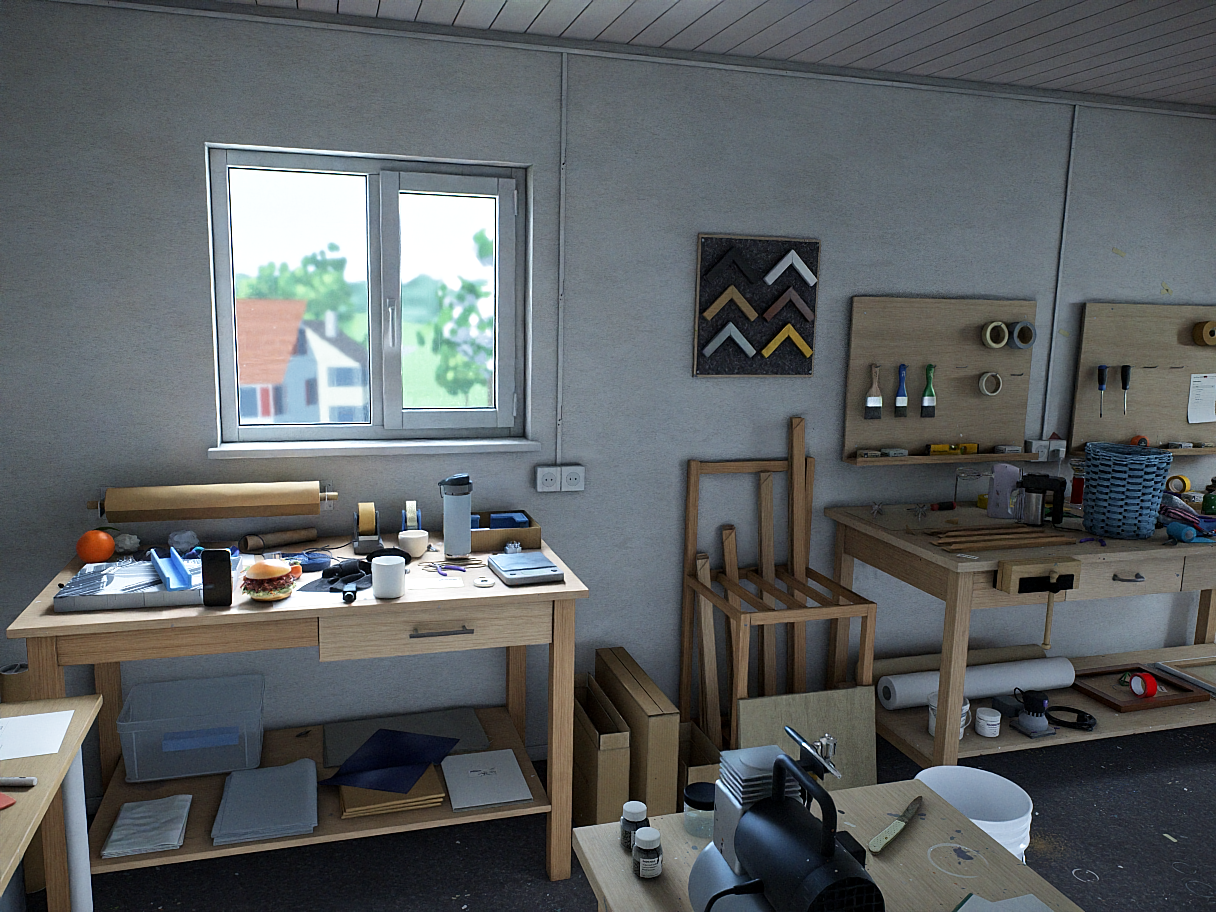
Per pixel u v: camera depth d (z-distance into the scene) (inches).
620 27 115.14
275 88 111.60
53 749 74.66
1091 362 151.10
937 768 105.83
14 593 112.36
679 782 115.48
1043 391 150.80
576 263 125.49
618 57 122.33
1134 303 153.16
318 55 112.35
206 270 112.65
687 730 125.65
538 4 106.93
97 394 111.44
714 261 130.44
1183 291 155.65
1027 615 157.31
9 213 105.87
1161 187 150.95
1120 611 163.08
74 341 109.84
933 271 141.39
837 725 123.68
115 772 110.57
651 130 125.48
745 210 131.16
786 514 140.92
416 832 116.54
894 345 140.14
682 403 133.16
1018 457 145.66
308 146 113.67
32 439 110.24
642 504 133.92
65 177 106.87
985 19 108.77
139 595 92.01
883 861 52.56
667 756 110.67
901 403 140.29
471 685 130.93
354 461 121.33
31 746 75.07
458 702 130.79
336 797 106.14
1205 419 159.22
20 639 113.37
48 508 111.92
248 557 110.78
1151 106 147.86
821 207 134.41
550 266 124.54
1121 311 151.16
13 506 110.81
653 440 132.81
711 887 41.95
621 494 132.74
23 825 64.03
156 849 95.15
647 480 133.54
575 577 105.72
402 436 126.68
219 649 92.73
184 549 111.43
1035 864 112.72
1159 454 129.45
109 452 112.84
